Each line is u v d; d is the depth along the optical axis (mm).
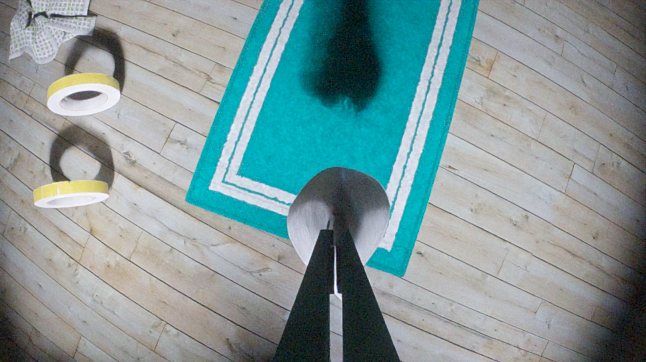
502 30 626
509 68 617
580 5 631
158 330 577
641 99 604
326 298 146
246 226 596
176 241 595
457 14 629
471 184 594
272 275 585
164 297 584
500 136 603
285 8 638
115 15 652
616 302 559
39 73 644
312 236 277
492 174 595
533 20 628
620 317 555
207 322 578
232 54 632
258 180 602
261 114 615
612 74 612
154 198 605
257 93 620
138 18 649
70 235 601
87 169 615
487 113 608
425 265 581
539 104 608
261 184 601
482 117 607
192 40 638
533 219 584
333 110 613
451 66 617
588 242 575
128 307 583
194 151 613
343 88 617
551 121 603
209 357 570
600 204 582
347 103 613
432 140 602
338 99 615
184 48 637
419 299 574
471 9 630
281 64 625
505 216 586
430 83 614
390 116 609
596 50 619
